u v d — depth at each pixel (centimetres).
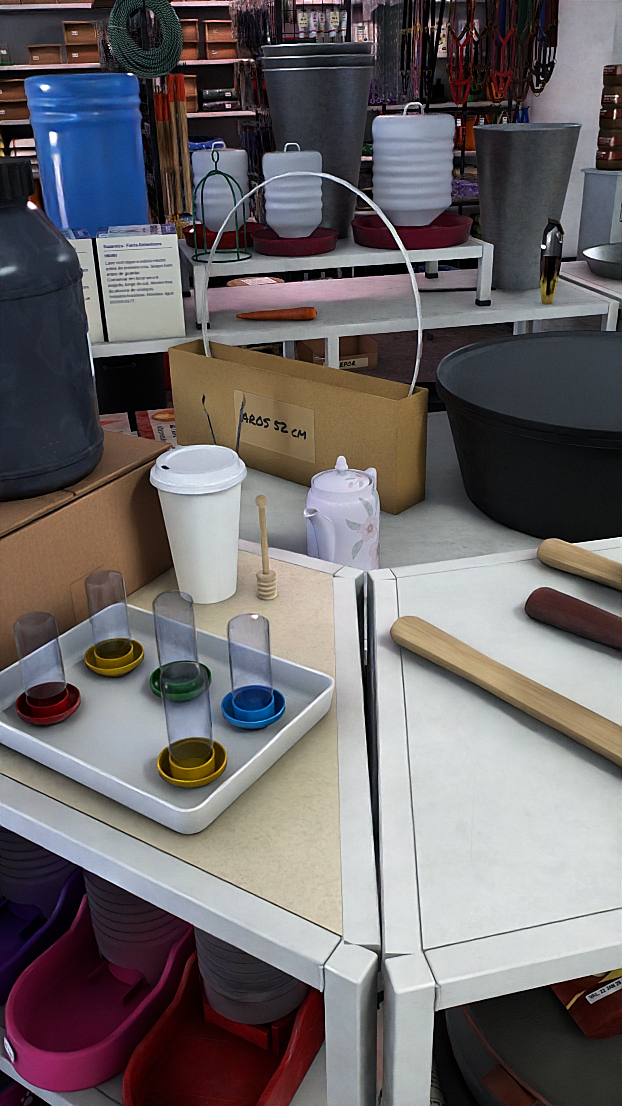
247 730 76.0
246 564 102.4
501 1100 73.3
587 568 95.3
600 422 184.5
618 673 82.1
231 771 71.5
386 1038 58.5
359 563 131.0
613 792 68.8
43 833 67.8
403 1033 56.1
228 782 66.5
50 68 597.0
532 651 85.6
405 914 59.4
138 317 189.0
